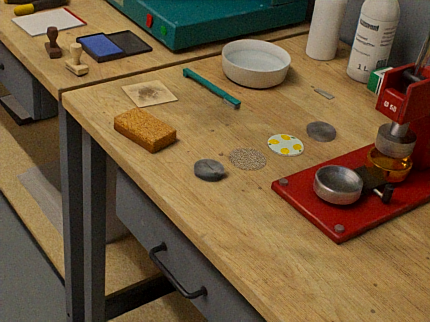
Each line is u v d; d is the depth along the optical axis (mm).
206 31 1590
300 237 1091
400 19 1576
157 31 1591
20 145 2446
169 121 1336
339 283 1015
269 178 1214
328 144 1326
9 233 2326
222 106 1404
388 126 1200
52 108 1647
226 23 1614
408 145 1161
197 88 1455
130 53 1540
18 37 1567
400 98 1101
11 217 2393
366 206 1150
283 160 1265
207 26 1583
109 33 1632
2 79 1750
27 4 1664
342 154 1302
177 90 1440
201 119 1354
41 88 1597
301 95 1476
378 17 1456
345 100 1478
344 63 1627
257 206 1145
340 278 1024
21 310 2057
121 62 1517
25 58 1501
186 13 1590
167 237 1217
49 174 2288
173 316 1864
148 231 1276
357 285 1015
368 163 1210
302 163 1264
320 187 1130
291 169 1244
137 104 1371
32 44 1545
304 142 1323
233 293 1079
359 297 995
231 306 1095
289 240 1083
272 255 1050
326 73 1574
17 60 1626
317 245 1080
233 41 1547
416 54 1567
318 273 1028
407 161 1226
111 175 2321
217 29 1607
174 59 1555
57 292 2130
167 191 1154
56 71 1454
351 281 1021
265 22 1692
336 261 1054
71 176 1583
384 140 1169
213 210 1125
